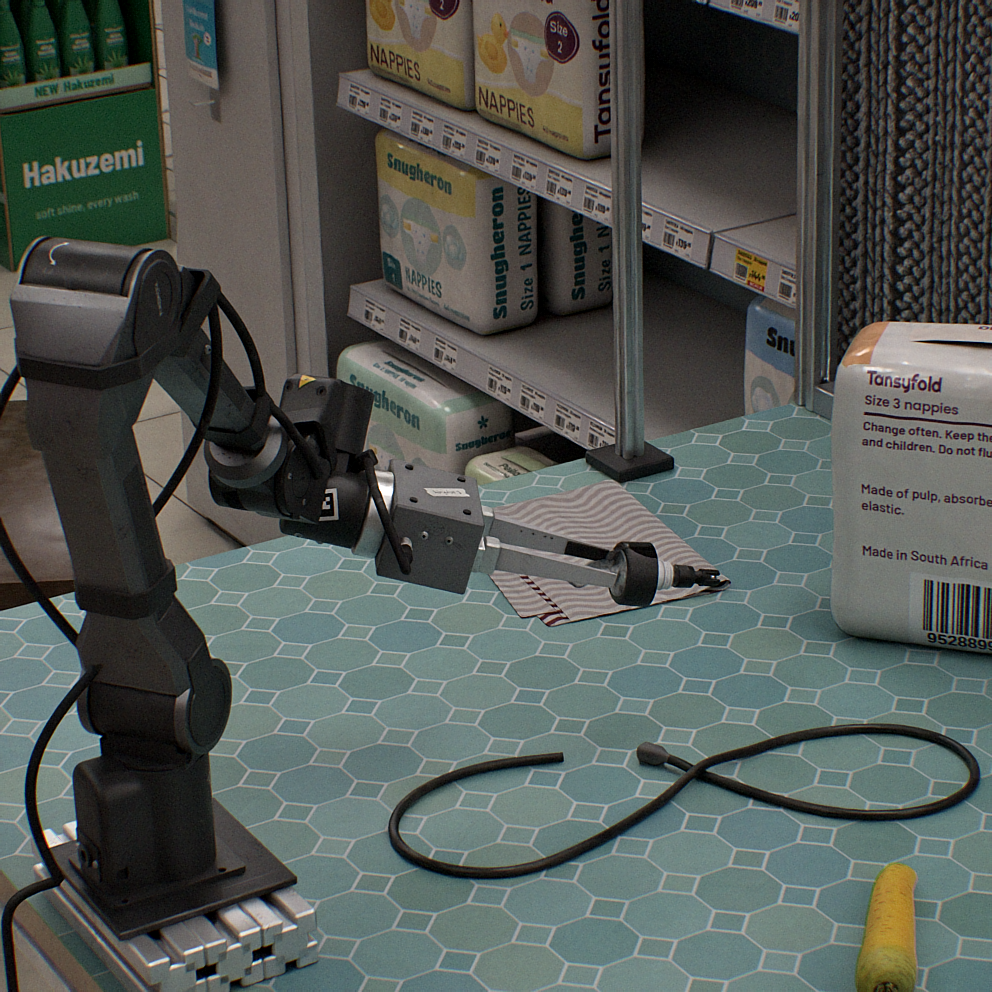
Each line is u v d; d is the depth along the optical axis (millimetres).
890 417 2180
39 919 1941
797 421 2709
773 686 2213
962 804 2038
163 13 4329
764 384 3372
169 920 1843
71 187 5869
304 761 2125
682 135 3730
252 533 4494
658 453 2616
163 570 1794
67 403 1703
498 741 2145
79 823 1878
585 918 1914
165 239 6025
